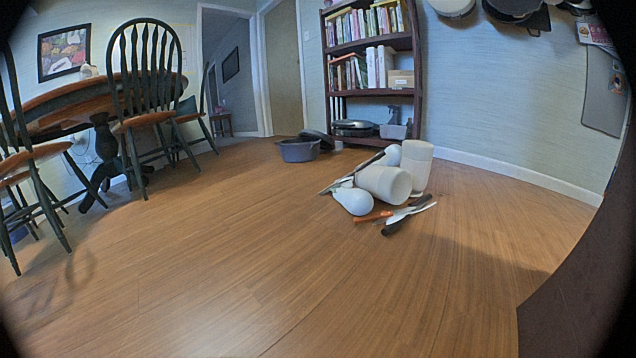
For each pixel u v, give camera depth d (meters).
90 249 0.255
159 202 0.589
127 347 0.094
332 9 0.764
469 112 0.711
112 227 0.388
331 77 1.076
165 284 0.233
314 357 0.148
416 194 0.483
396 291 0.229
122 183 1.007
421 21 0.630
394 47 0.811
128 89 0.429
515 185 0.500
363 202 0.399
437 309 0.177
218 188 0.691
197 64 1.357
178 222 0.446
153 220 0.452
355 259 0.311
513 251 0.209
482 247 0.257
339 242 0.361
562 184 0.308
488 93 0.567
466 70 0.608
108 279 0.193
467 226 0.335
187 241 0.365
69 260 0.178
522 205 0.346
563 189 0.305
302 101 1.800
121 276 0.215
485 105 0.613
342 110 1.351
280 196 0.586
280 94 2.004
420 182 0.450
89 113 0.436
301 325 0.195
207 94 4.004
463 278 0.210
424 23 0.626
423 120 0.969
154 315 0.166
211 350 0.142
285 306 0.226
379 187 0.436
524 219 0.282
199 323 0.178
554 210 0.249
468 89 0.654
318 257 0.325
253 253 0.339
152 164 1.229
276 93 2.049
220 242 0.370
